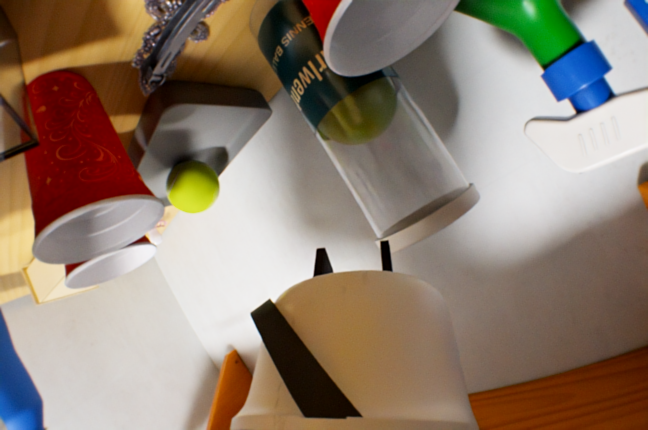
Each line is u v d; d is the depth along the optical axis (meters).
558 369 0.243
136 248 0.237
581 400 0.196
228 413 0.448
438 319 0.086
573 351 0.232
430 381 0.068
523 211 0.233
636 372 0.177
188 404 0.508
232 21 0.184
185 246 0.522
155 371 0.495
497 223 0.248
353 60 0.144
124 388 0.438
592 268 0.211
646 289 0.187
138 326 0.513
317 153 0.326
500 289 0.260
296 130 0.333
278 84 0.299
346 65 0.140
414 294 0.090
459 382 0.073
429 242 0.286
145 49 0.154
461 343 0.294
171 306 0.587
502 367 0.275
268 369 0.082
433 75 0.243
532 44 0.118
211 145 0.319
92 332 0.443
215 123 0.282
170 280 0.594
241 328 0.496
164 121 0.230
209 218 0.460
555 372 0.245
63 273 0.270
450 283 0.285
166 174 0.316
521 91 0.210
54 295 0.298
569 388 0.216
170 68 0.179
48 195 0.110
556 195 0.215
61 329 0.404
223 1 0.156
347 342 0.077
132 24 0.140
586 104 0.111
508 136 0.225
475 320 0.280
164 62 0.171
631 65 0.159
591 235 0.206
